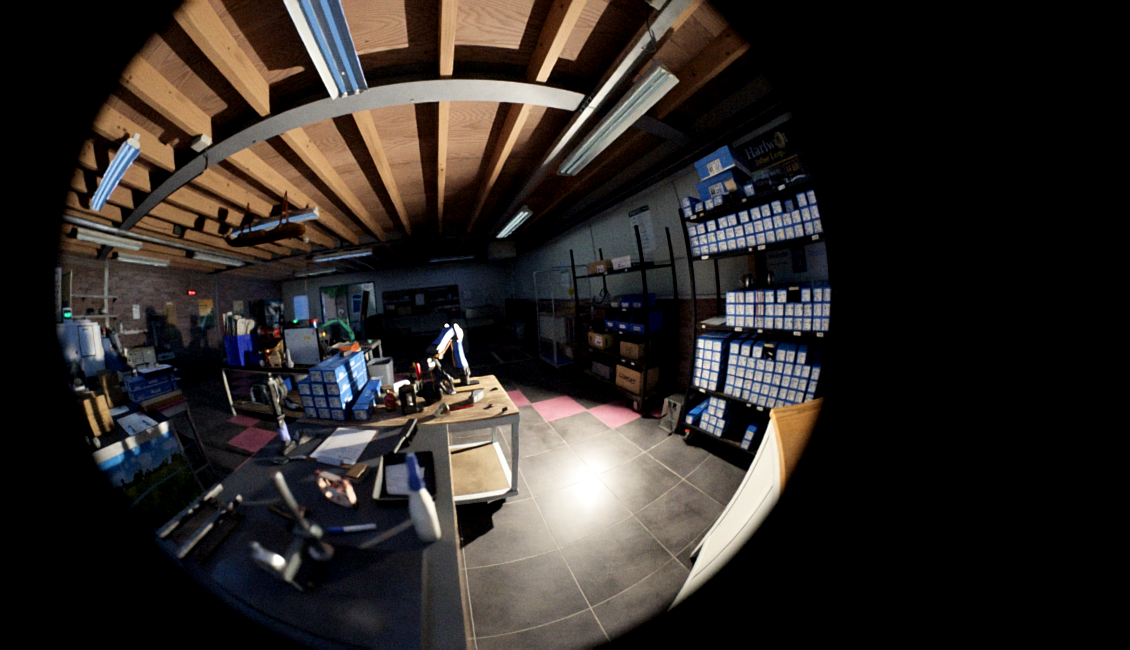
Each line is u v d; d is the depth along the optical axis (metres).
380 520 0.455
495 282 9.388
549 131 1.929
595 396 2.470
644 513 0.648
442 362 5.213
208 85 0.603
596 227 3.515
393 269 9.263
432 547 0.360
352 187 2.811
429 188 3.184
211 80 0.583
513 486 1.108
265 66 0.746
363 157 2.187
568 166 1.905
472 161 2.541
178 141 0.863
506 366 4.394
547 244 5.516
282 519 0.367
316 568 0.204
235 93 0.824
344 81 0.950
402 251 7.314
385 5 0.599
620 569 0.341
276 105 1.079
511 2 0.599
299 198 2.561
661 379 2.063
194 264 3.709
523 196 2.967
